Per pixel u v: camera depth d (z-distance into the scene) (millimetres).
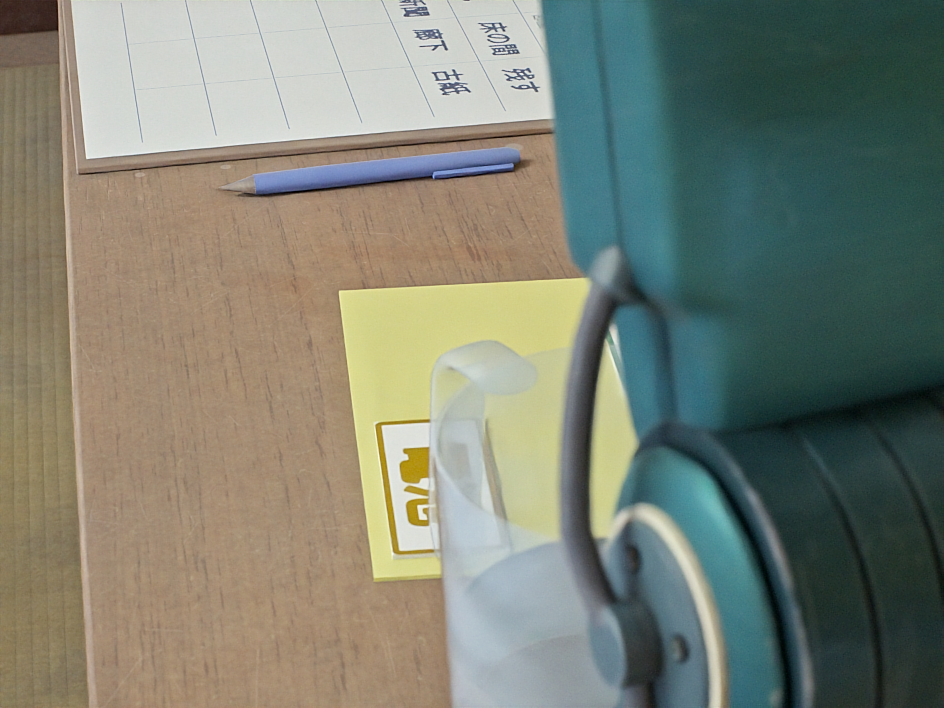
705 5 340
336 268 917
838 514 348
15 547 1970
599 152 363
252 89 1068
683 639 357
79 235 945
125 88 1071
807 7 346
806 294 354
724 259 348
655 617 365
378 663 691
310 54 1105
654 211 347
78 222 956
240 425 812
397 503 762
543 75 1081
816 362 361
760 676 346
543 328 870
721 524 351
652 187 346
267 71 1087
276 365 849
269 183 972
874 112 351
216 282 907
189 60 1100
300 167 1002
